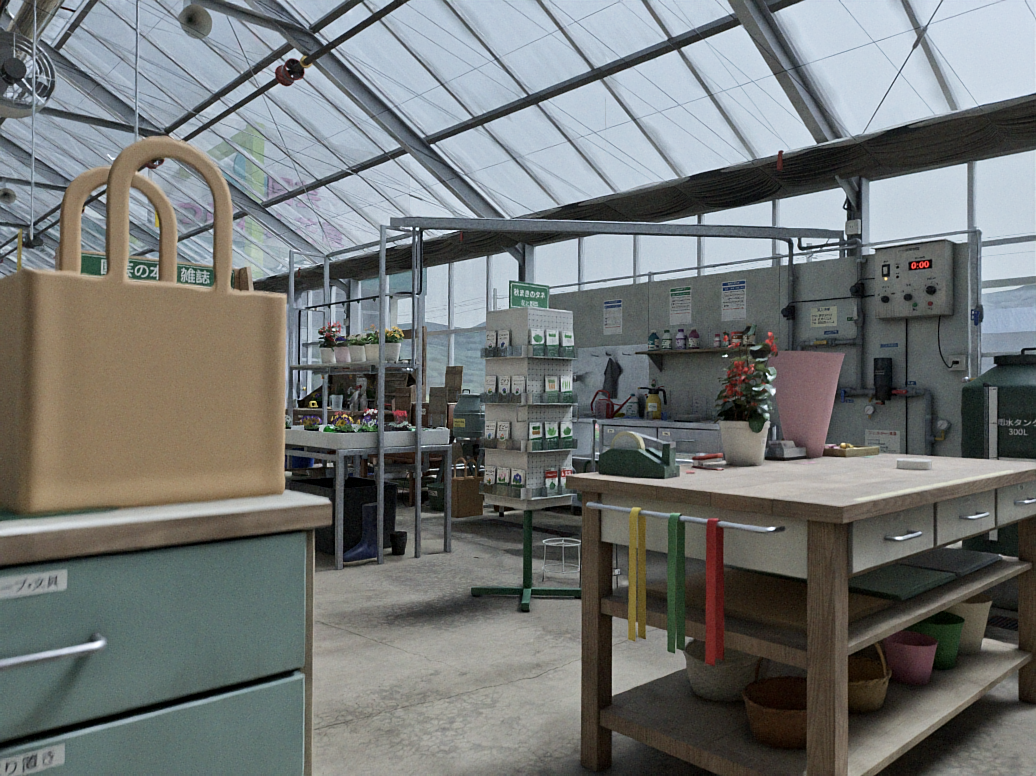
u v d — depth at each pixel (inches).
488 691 101.85
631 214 225.74
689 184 200.73
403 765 81.46
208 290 34.96
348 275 342.91
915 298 172.65
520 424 142.84
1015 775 80.15
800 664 64.44
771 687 78.42
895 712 79.96
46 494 30.36
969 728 91.44
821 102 176.90
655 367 231.15
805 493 67.98
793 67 170.62
